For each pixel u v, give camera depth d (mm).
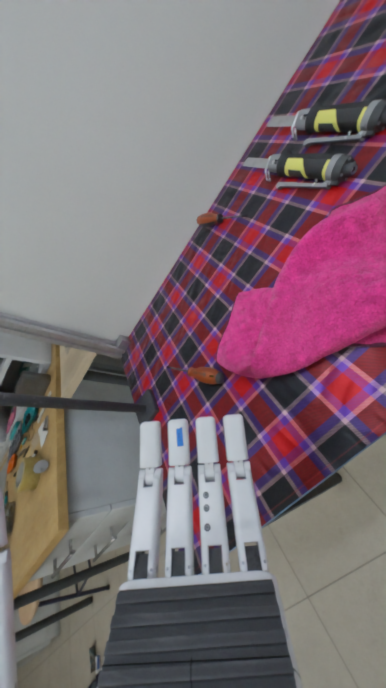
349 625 701
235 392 347
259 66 410
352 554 737
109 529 808
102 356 1617
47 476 719
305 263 277
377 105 279
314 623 758
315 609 766
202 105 409
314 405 266
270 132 444
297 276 281
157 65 356
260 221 402
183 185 473
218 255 459
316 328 254
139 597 104
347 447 235
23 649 1623
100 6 303
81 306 535
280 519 907
